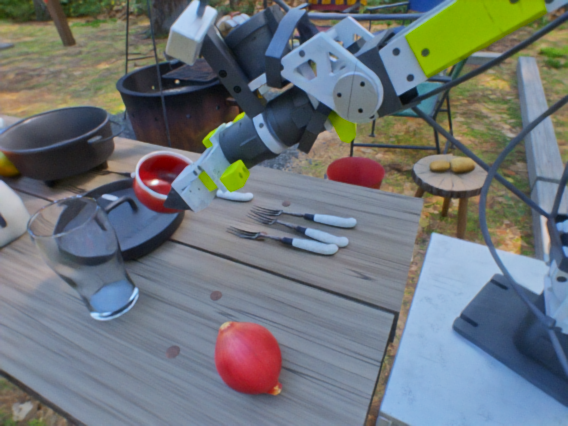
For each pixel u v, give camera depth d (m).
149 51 5.002
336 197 0.673
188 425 0.369
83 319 0.483
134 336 0.457
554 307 0.374
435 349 0.435
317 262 0.543
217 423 0.369
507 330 0.439
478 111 2.779
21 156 0.667
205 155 0.390
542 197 1.737
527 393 0.388
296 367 0.412
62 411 0.392
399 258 0.539
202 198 0.371
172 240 0.609
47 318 0.488
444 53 0.263
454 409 0.380
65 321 0.482
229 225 0.625
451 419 0.372
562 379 0.387
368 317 0.460
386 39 0.338
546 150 2.068
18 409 1.151
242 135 0.392
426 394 0.394
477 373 0.409
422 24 0.259
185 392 0.396
